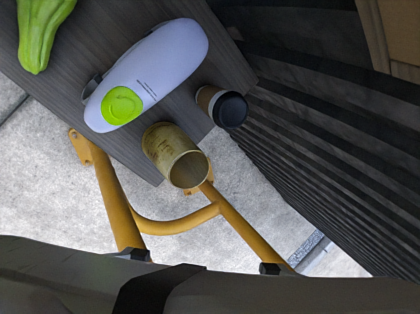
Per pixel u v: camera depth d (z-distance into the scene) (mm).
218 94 444
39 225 1446
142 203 1735
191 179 464
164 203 1820
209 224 2126
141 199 1717
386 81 282
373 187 550
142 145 503
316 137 589
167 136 450
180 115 521
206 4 443
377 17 187
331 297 89
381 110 317
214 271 110
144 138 495
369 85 302
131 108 333
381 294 91
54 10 297
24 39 304
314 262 3201
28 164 1273
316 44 347
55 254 98
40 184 1351
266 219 2464
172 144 430
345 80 332
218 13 452
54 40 358
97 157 1155
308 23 296
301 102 509
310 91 478
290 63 415
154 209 1803
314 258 3177
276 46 439
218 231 2217
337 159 633
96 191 1539
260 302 84
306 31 313
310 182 1023
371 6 181
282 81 538
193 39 345
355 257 1658
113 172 1067
